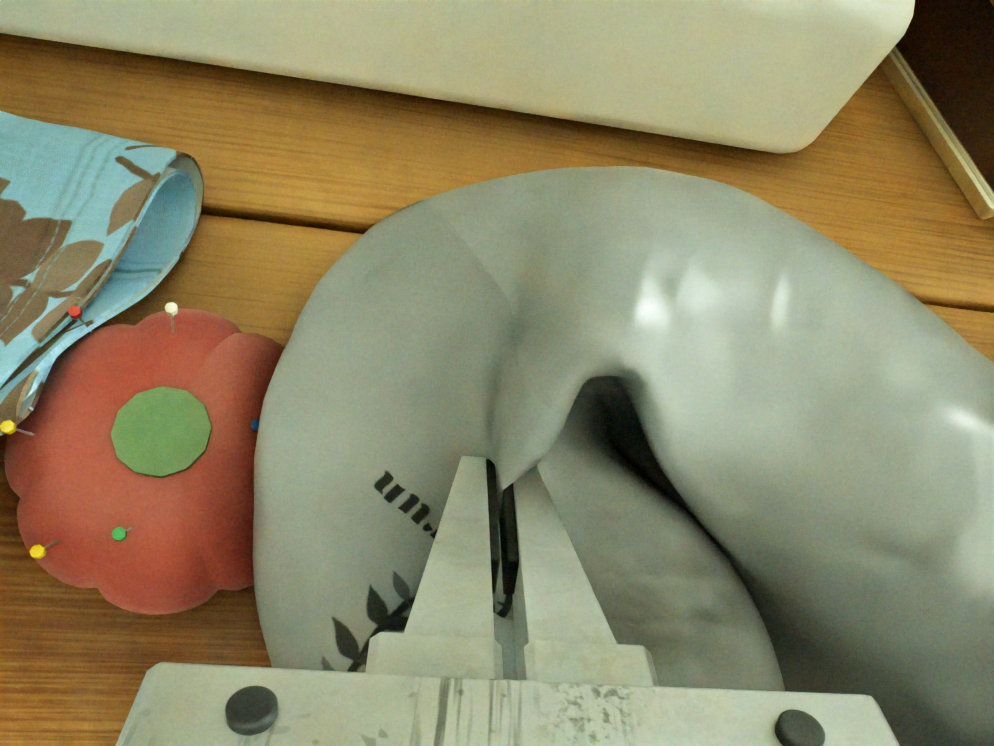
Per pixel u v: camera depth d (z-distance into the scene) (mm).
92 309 202
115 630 195
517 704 102
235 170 248
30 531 173
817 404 154
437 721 99
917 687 171
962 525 145
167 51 241
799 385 155
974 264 294
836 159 300
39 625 192
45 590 195
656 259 155
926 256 291
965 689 164
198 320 194
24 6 225
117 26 231
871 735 104
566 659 123
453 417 179
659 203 170
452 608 133
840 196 293
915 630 155
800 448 153
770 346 157
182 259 234
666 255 157
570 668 122
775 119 260
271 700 96
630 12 222
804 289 163
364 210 252
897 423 152
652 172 185
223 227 240
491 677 119
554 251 163
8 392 175
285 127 257
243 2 222
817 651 198
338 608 155
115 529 163
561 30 229
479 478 168
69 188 215
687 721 103
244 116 256
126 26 231
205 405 183
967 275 291
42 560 175
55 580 196
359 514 168
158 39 236
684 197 174
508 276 171
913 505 147
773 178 290
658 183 178
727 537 166
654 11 222
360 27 230
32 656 189
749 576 189
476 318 176
